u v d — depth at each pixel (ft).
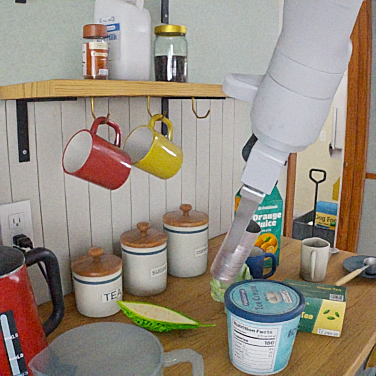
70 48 2.676
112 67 2.498
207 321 2.575
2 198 2.433
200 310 2.720
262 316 1.879
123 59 2.463
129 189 3.232
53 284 2.110
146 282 2.880
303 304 1.980
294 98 1.146
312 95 1.129
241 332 1.973
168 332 2.445
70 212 2.840
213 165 4.011
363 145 7.675
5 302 1.655
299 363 2.091
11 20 2.318
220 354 2.210
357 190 7.881
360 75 7.464
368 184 8.000
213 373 2.037
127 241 2.856
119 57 2.454
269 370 1.989
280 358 1.982
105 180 2.188
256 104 1.262
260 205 3.254
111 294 2.596
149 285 2.890
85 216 2.944
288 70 1.118
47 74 2.579
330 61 1.059
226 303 2.034
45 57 2.546
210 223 4.111
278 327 1.900
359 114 7.616
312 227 9.113
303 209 14.922
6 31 2.308
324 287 2.475
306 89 1.119
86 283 2.539
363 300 2.765
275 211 3.316
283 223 5.427
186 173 3.724
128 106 3.102
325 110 1.185
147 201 3.401
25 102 2.443
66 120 2.710
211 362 2.136
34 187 2.597
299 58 1.079
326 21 0.972
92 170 2.092
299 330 2.416
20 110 2.426
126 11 2.406
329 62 1.061
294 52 1.081
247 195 1.362
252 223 1.696
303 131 1.202
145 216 3.408
